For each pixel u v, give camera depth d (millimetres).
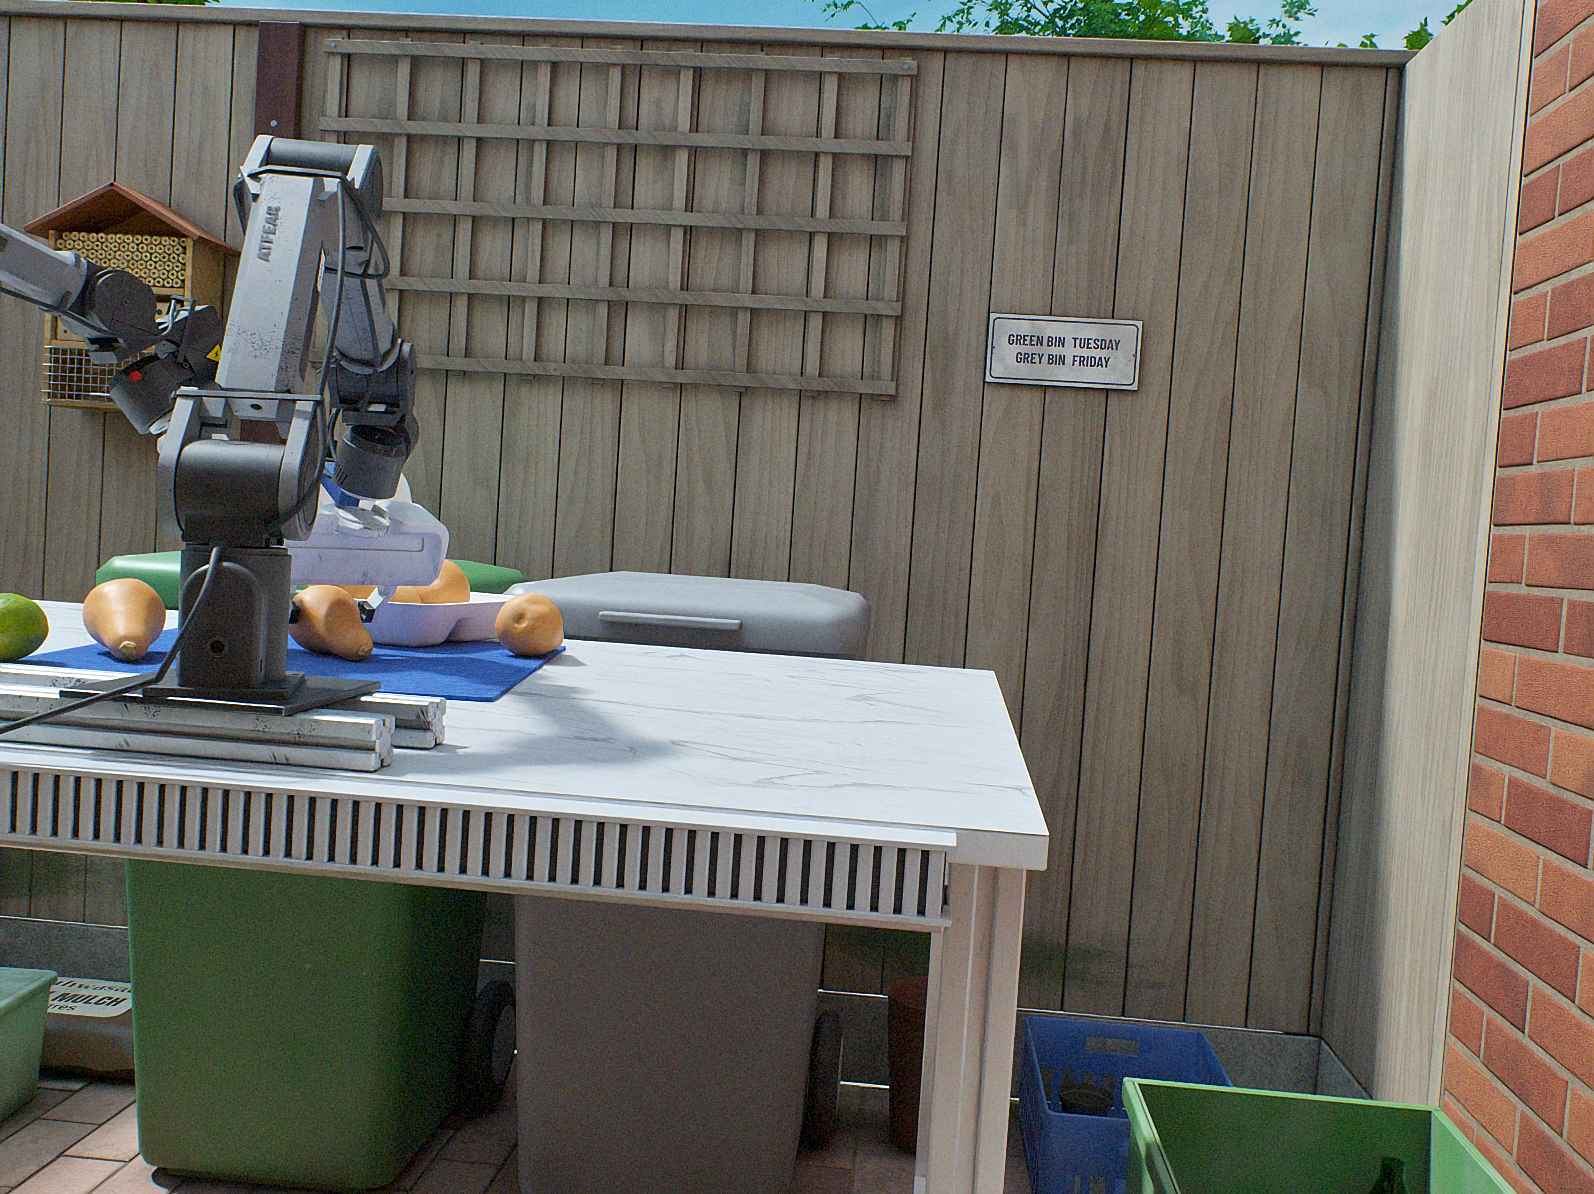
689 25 2393
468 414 2467
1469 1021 1788
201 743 815
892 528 2415
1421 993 1953
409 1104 1980
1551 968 1573
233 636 819
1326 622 2362
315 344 2468
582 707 1130
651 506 2447
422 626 1453
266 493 842
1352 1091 2207
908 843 733
